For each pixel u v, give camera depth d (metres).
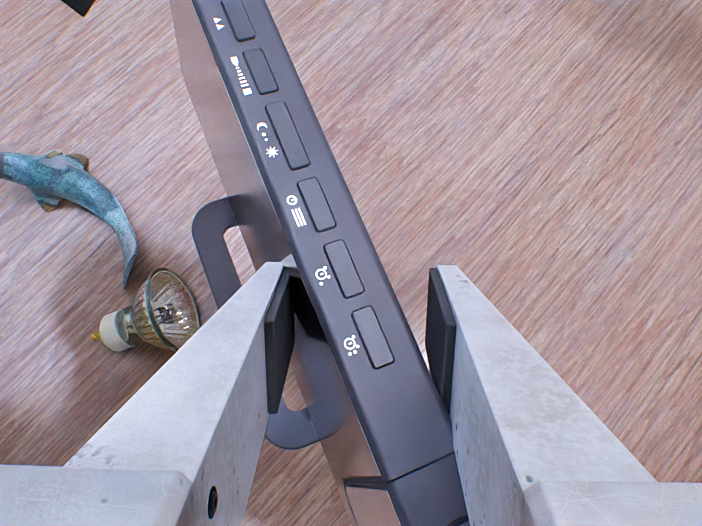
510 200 0.377
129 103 0.404
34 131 0.398
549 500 0.058
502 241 0.369
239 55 0.137
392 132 0.393
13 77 0.412
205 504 0.072
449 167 0.385
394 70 0.408
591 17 0.420
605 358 0.345
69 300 0.361
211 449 0.074
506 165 0.385
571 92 0.401
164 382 0.087
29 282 0.365
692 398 0.338
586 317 0.353
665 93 0.400
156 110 0.401
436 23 0.420
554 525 0.055
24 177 0.354
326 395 0.141
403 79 0.406
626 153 0.386
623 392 0.339
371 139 0.392
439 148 0.389
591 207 0.375
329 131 0.394
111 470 0.062
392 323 0.120
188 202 0.380
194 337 0.102
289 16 0.424
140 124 0.398
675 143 0.388
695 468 0.326
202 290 0.362
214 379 0.088
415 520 0.108
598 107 0.397
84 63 0.414
